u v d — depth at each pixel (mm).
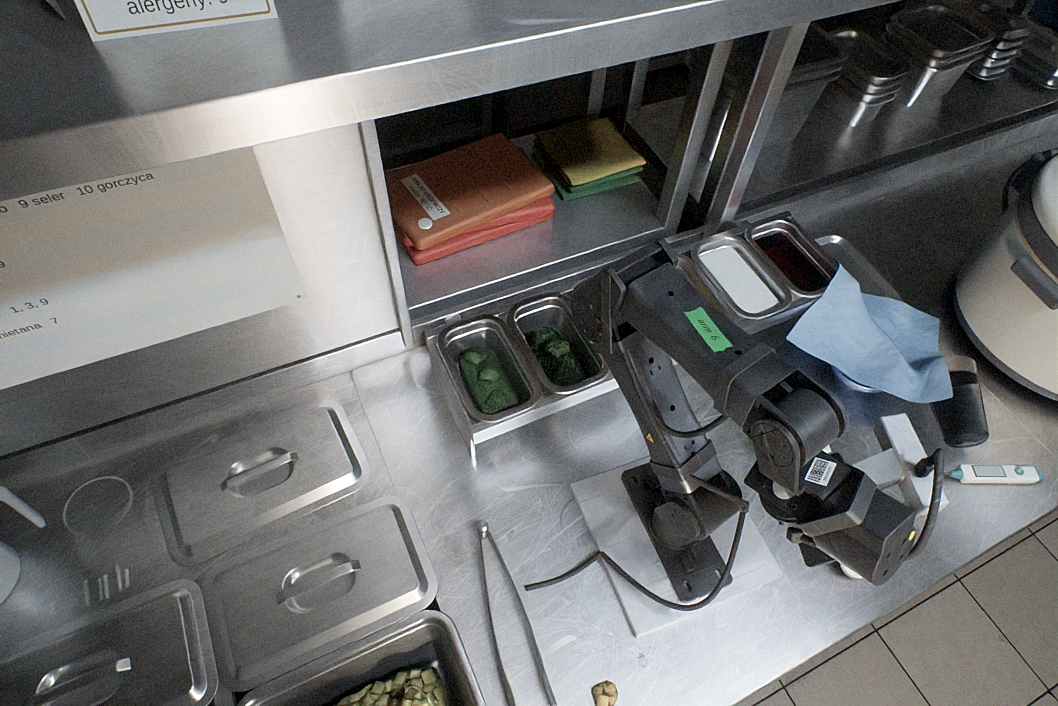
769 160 1276
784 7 437
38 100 308
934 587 1785
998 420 1030
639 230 1140
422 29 366
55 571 809
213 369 851
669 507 777
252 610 784
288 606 790
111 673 729
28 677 728
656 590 833
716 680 786
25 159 300
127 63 330
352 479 899
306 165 686
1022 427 1025
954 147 1348
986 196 1350
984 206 1331
